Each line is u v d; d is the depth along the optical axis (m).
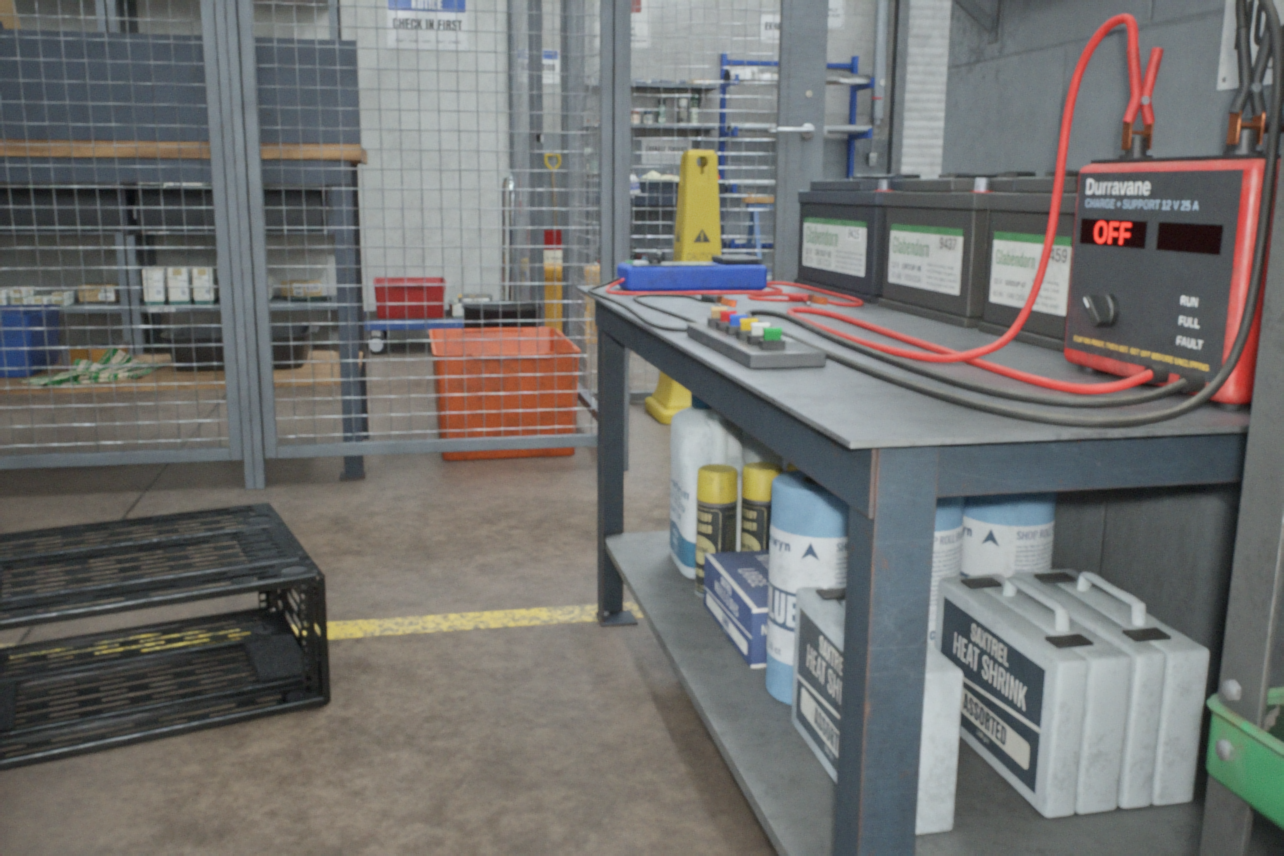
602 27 2.965
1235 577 0.662
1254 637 0.648
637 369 5.050
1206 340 0.924
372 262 5.857
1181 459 0.922
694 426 1.869
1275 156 0.839
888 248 1.692
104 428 3.751
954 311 1.496
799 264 2.073
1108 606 1.281
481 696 1.800
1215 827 0.686
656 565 1.941
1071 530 1.779
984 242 1.449
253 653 1.909
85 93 2.795
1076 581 1.362
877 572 0.859
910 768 0.899
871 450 0.840
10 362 3.037
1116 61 1.628
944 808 1.132
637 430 3.781
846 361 1.132
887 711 0.885
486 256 5.969
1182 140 1.497
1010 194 1.344
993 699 1.256
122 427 3.769
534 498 2.946
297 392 4.429
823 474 0.939
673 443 1.929
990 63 1.973
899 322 1.518
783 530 1.383
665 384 3.989
